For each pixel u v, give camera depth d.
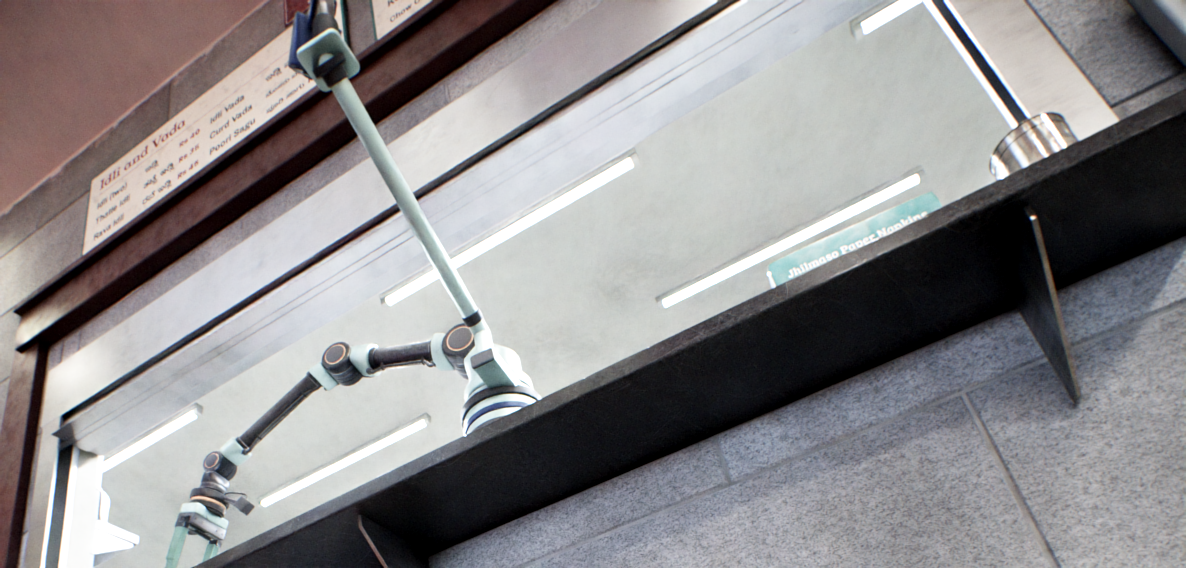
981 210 0.817
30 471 1.991
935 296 0.925
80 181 2.471
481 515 1.196
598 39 1.464
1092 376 0.898
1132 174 0.809
